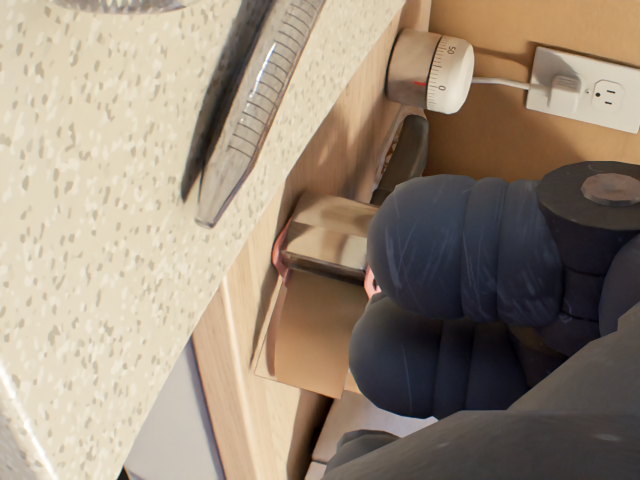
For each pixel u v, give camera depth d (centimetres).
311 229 47.1
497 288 7.4
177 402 48.8
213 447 51.5
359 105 58.2
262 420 50.2
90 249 16.2
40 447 14.6
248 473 51.4
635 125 80.4
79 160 14.9
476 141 85.1
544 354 8.4
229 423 47.7
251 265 42.8
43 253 14.1
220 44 20.8
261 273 44.8
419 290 7.5
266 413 50.8
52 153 13.7
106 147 16.0
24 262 13.3
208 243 23.3
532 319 7.6
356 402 65.1
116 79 15.7
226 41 21.2
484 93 81.4
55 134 13.7
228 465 51.3
